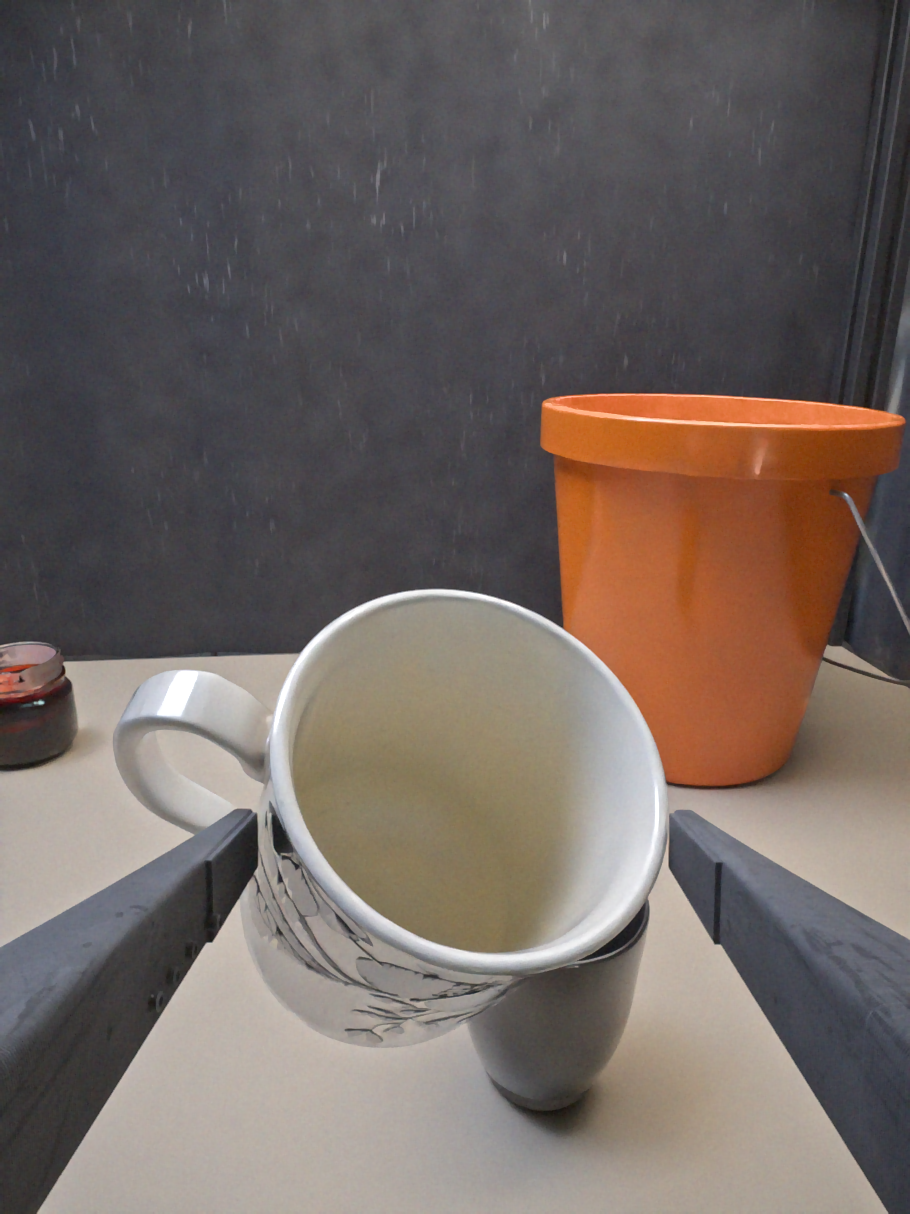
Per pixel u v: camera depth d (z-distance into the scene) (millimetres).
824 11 724
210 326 737
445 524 833
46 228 695
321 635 161
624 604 566
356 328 761
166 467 773
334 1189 312
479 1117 343
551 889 196
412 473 813
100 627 817
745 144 751
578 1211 306
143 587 802
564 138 726
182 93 676
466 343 776
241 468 779
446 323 768
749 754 590
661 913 470
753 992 114
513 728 205
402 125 711
